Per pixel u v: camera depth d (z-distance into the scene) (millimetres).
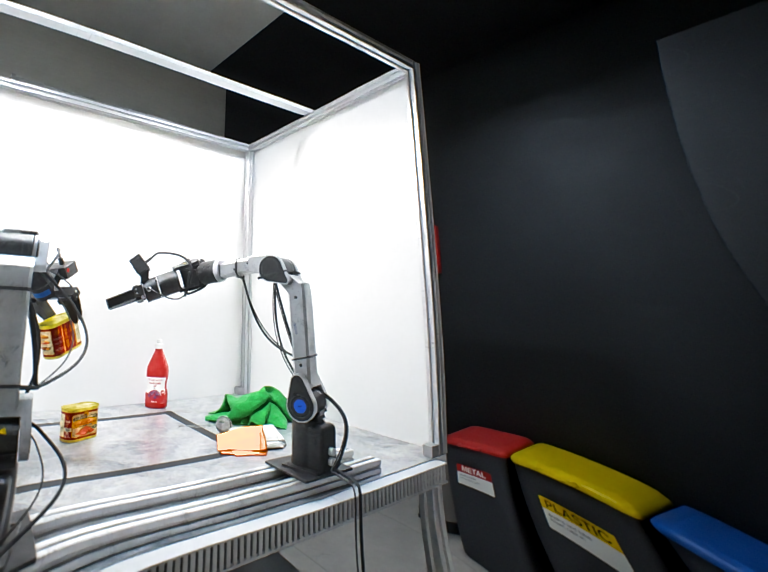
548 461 1692
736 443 1645
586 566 1596
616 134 1906
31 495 734
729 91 1480
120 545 579
